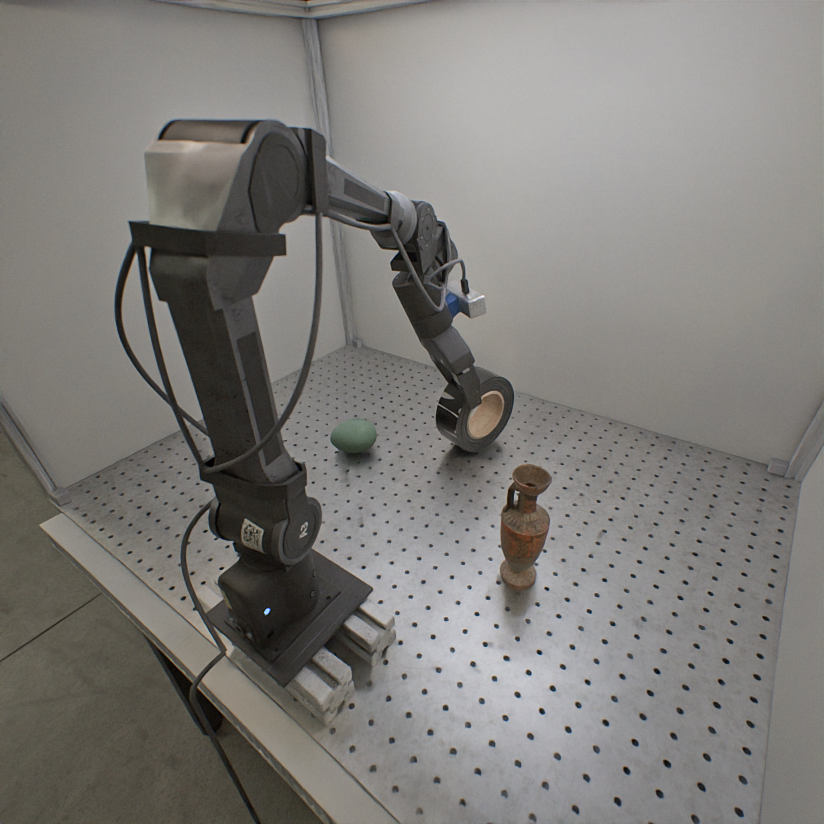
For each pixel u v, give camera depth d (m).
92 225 0.685
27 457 0.694
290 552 0.423
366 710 0.470
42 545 1.681
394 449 0.811
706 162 0.615
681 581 0.577
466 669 0.498
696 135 0.609
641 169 0.657
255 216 0.304
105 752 1.146
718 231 0.640
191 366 0.351
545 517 0.527
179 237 0.297
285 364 1.036
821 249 0.593
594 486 0.716
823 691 0.362
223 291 0.313
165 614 0.572
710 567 0.592
